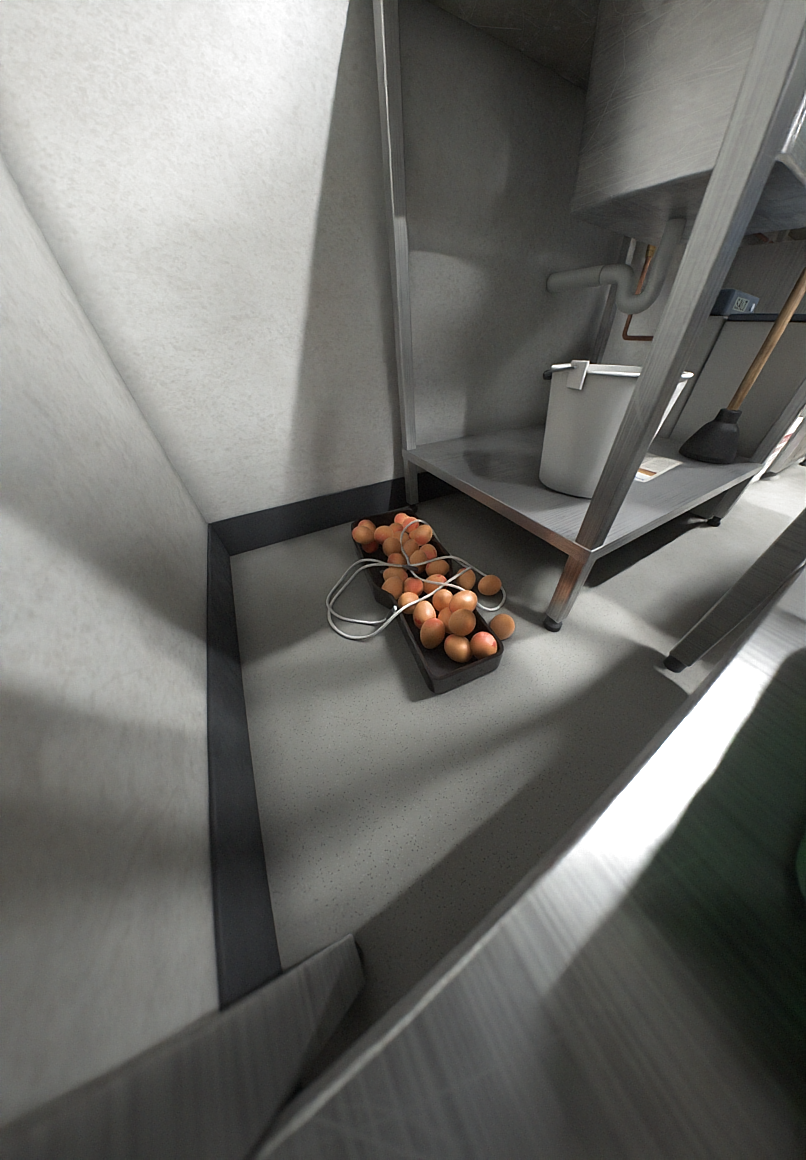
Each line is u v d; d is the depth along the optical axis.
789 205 0.413
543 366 0.898
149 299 0.424
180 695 0.281
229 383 0.535
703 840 0.131
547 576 0.650
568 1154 0.074
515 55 0.457
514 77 0.475
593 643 0.507
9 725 0.128
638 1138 0.076
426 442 0.836
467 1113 0.081
